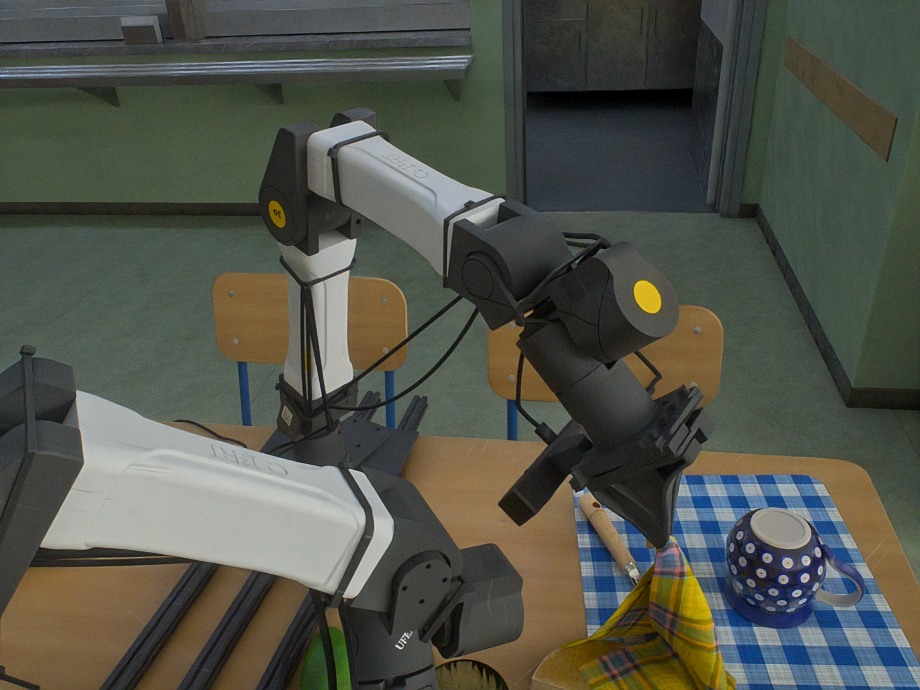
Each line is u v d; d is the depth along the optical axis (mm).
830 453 2174
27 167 4195
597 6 5343
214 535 401
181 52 3714
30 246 3899
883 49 2172
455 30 3656
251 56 3713
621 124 5347
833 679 715
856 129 2349
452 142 3773
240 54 3716
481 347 2788
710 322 1196
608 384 559
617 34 5412
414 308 3085
